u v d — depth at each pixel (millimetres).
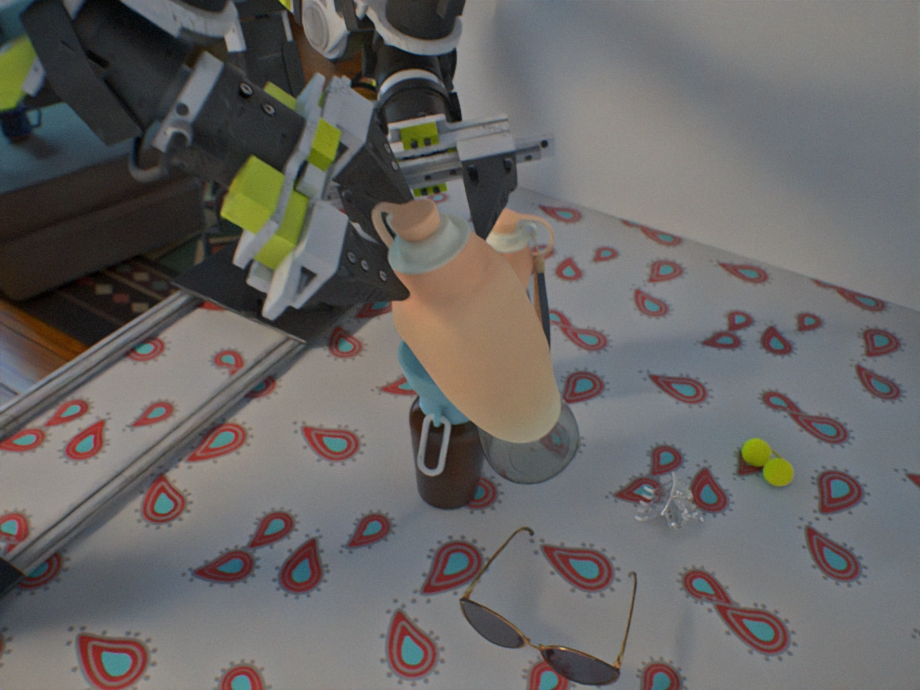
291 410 890
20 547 712
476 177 594
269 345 976
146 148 2400
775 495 820
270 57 883
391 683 648
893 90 957
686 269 1143
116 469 787
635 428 888
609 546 762
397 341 991
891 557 764
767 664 674
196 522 766
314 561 737
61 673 644
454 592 717
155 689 637
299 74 905
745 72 1034
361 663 661
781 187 1091
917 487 835
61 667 648
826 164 1044
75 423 861
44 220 2273
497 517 784
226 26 391
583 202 1269
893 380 969
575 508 797
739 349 1005
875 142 998
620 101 1145
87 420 866
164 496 789
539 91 1204
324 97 486
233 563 732
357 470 825
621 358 982
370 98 3758
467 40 1221
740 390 944
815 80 996
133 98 393
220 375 930
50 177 2241
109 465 817
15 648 659
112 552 736
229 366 943
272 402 898
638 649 680
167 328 994
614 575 737
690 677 662
